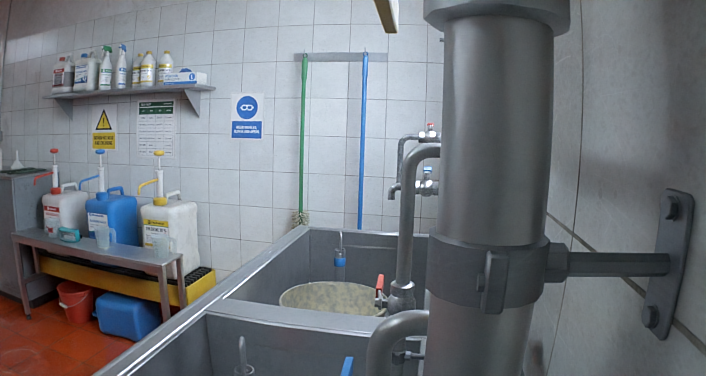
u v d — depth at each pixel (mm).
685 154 139
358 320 921
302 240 1654
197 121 2454
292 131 2370
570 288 278
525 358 378
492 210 136
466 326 143
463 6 128
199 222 2531
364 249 1724
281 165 2404
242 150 2430
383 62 2249
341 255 1578
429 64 2213
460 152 141
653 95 167
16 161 2563
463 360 145
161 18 2415
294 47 2311
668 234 146
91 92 2295
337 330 873
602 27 228
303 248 1672
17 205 2267
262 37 2332
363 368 863
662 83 158
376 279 1732
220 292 1028
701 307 117
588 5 249
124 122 2540
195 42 2398
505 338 142
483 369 143
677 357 127
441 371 151
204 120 2446
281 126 2377
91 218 2289
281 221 2444
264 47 2337
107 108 2547
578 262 148
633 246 185
